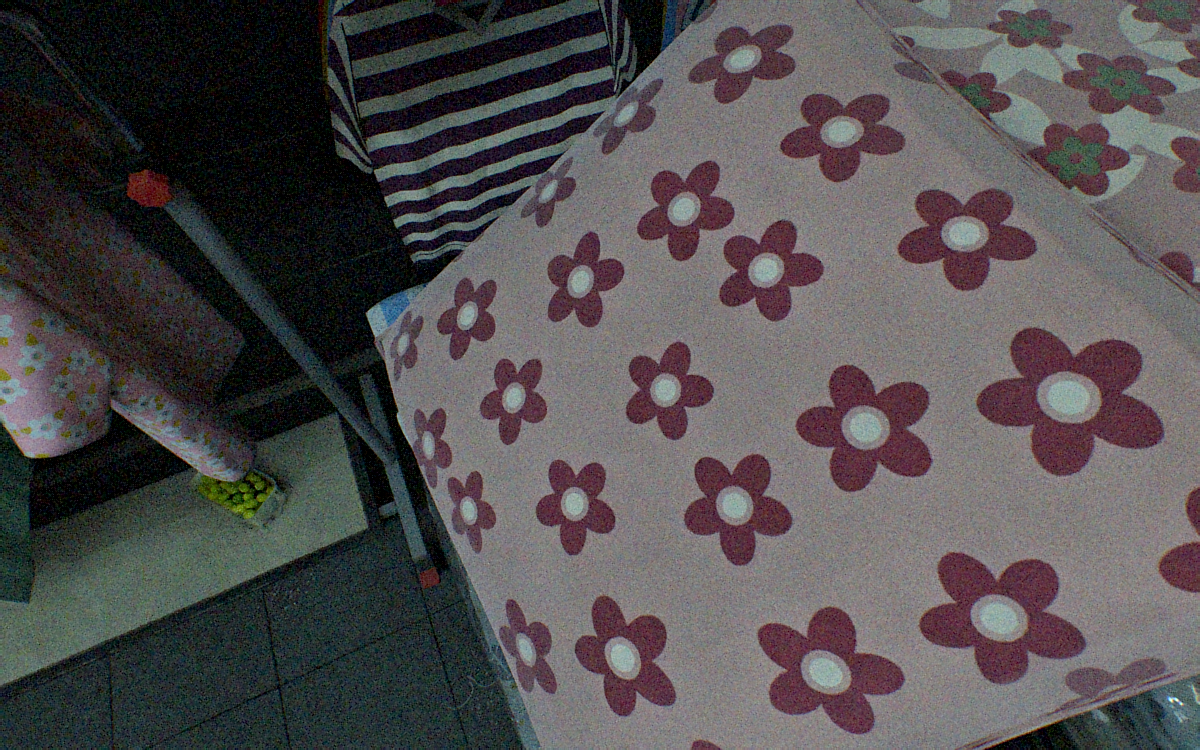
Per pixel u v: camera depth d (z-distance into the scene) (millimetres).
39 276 559
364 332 1377
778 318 257
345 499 1238
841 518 233
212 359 892
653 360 284
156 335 782
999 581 212
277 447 1299
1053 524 207
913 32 363
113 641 1112
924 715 233
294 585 1287
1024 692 228
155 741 1149
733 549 251
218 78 841
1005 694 227
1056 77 330
